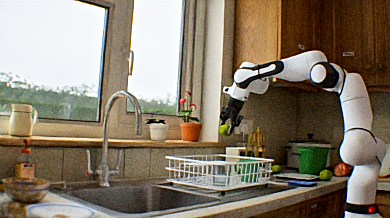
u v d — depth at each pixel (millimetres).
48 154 1362
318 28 2419
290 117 2756
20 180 1069
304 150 2091
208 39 2239
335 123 2632
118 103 1789
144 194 1510
